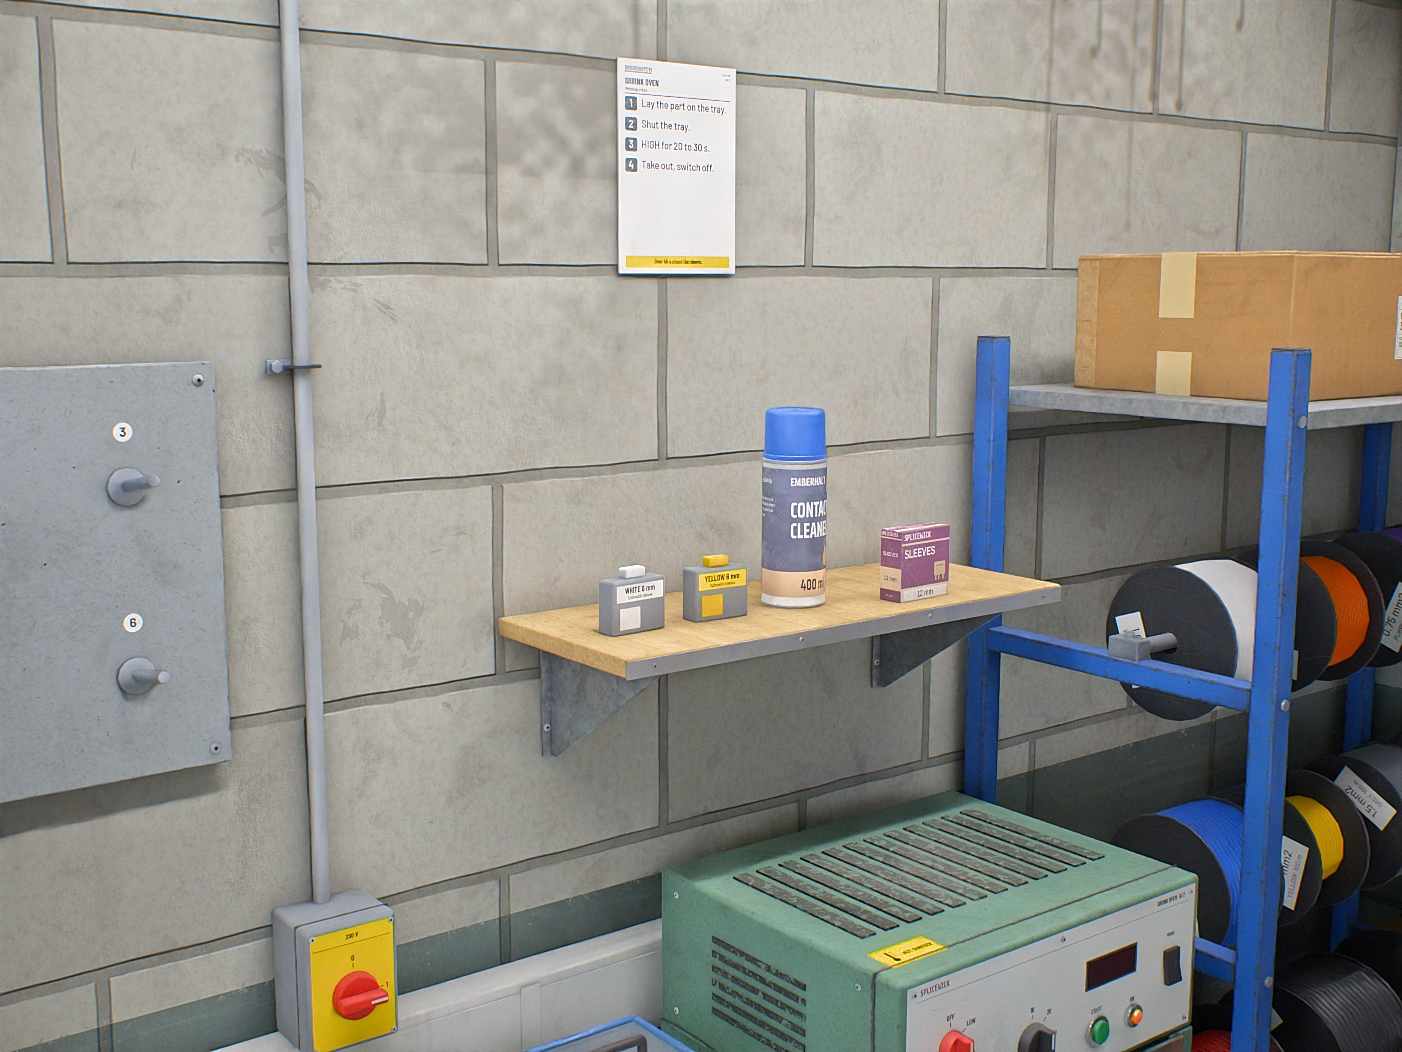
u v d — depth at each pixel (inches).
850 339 71.92
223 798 56.49
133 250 52.24
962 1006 56.69
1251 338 68.23
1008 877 64.05
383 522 58.95
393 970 58.06
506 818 63.87
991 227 76.55
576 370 63.25
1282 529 63.70
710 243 66.22
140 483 50.57
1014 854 66.60
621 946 66.23
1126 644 70.46
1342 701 101.31
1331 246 94.22
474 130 59.21
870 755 76.02
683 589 61.77
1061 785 85.10
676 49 64.24
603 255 63.34
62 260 50.93
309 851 58.78
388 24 56.64
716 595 61.69
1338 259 67.83
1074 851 66.96
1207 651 71.06
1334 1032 80.15
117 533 52.36
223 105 53.44
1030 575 81.45
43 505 50.83
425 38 57.57
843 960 56.78
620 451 65.02
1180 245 85.54
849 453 72.75
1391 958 89.47
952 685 78.91
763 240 68.17
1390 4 94.82
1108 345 74.66
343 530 58.01
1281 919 78.46
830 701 73.97
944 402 76.09
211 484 54.08
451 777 62.08
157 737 54.03
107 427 51.74
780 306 69.20
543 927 65.64
